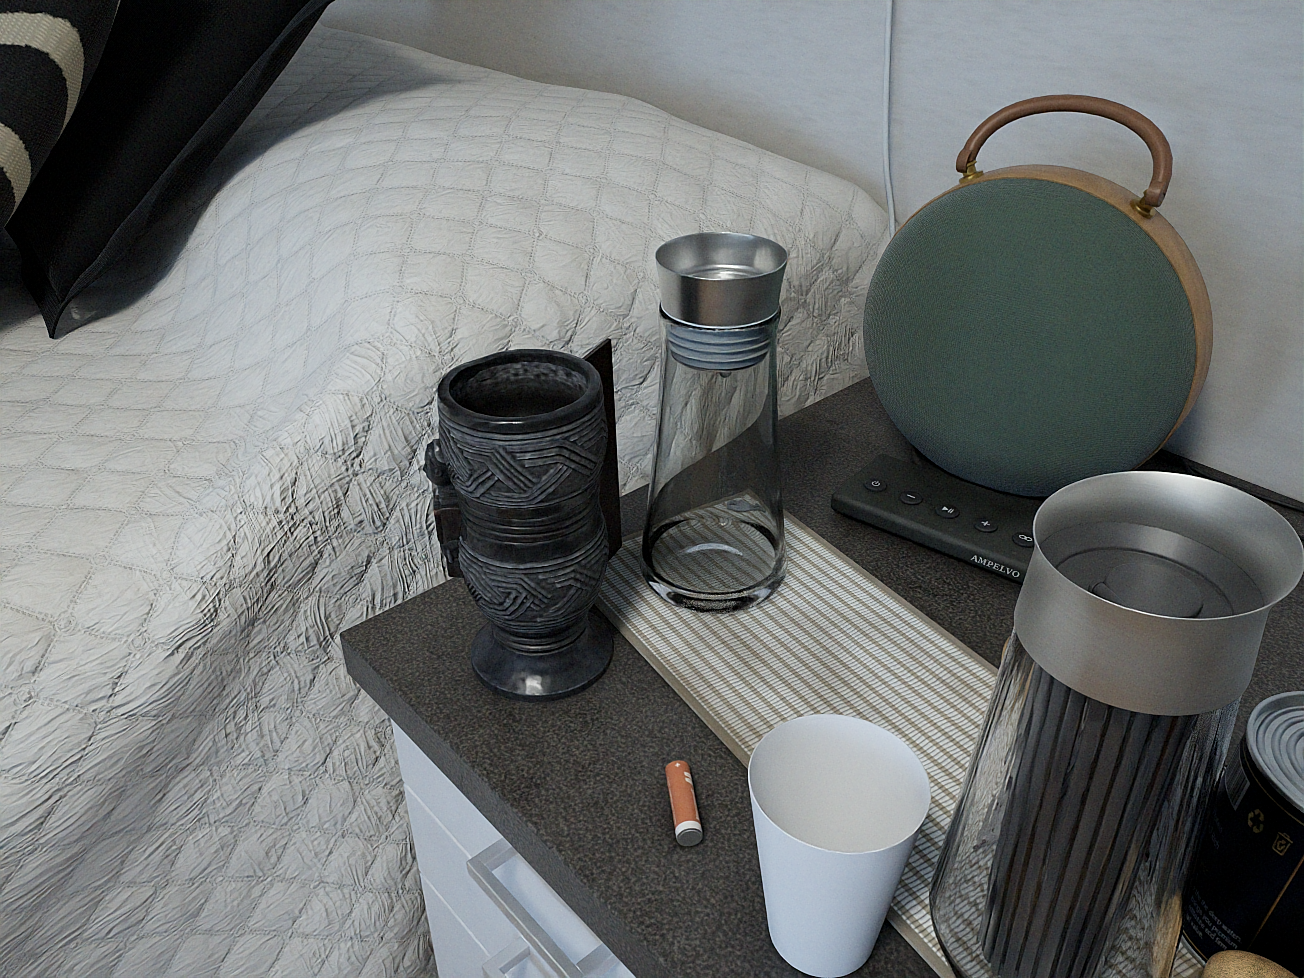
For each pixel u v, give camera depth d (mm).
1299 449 844
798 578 772
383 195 867
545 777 622
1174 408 739
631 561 792
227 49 928
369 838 878
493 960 715
